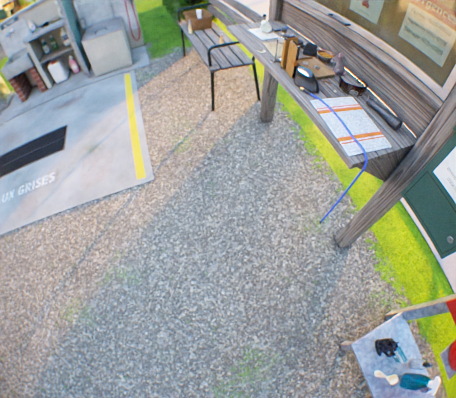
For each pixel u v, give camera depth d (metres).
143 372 1.105
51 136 2.058
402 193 0.752
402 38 0.623
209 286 1.366
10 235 1.511
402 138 0.740
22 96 2.421
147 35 3.183
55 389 0.985
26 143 2.037
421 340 1.122
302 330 1.225
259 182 1.726
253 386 1.076
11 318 1.184
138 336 1.209
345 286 1.342
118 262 1.434
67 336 1.175
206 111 2.134
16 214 1.604
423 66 0.599
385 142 0.721
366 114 0.792
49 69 2.388
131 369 1.109
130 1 2.321
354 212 1.596
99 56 2.378
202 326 1.248
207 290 1.354
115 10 2.375
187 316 1.276
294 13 1.122
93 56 2.344
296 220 1.574
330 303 1.295
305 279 1.376
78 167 1.831
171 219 1.588
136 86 2.397
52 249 1.466
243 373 1.114
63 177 1.783
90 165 1.837
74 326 1.212
